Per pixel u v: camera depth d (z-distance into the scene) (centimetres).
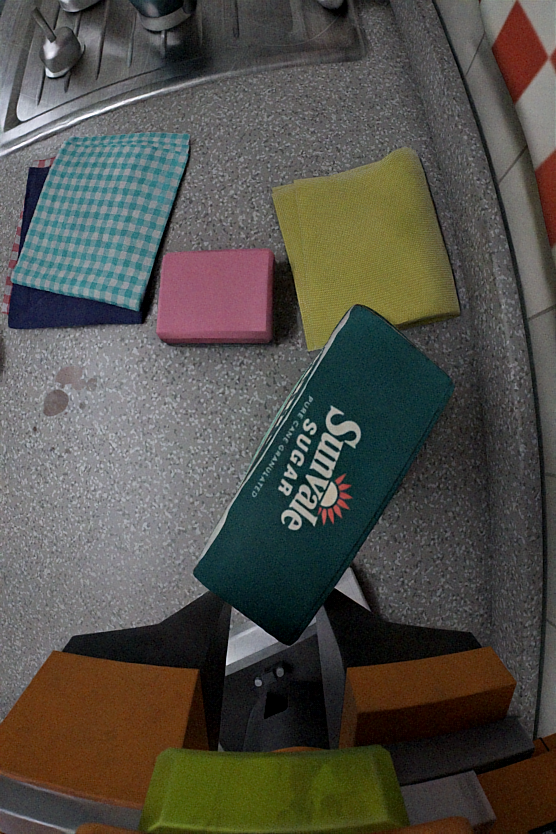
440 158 26.2
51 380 28.6
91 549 27.7
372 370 9.1
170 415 27.6
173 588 27.0
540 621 20.1
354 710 5.7
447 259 25.4
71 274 27.3
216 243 28.0
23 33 31.5
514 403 21.1
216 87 28.8
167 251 28.3
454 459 25.9
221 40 29.5
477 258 23.5
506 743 5.2
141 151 27.8
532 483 20.6
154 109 29.2
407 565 25.8
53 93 30.9
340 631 8.3
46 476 28.3
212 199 28.2
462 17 19.7
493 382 23.6
